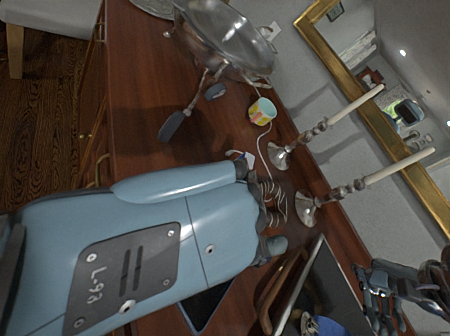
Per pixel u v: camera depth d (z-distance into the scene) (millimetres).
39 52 804
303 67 660
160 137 279
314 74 634
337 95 583
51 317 51
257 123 541
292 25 702
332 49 577
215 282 90
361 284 303
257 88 718
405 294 164
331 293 324
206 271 87
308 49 654
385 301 283
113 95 282
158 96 352
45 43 846
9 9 508
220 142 409
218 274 90
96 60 514
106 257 63
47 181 598
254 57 534
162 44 450
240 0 892
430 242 413
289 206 443
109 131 254
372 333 329
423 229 424
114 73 305
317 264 347
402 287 171
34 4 562
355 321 319
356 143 538
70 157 688
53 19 597
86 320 55
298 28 641
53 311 51
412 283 169
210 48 308
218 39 426
